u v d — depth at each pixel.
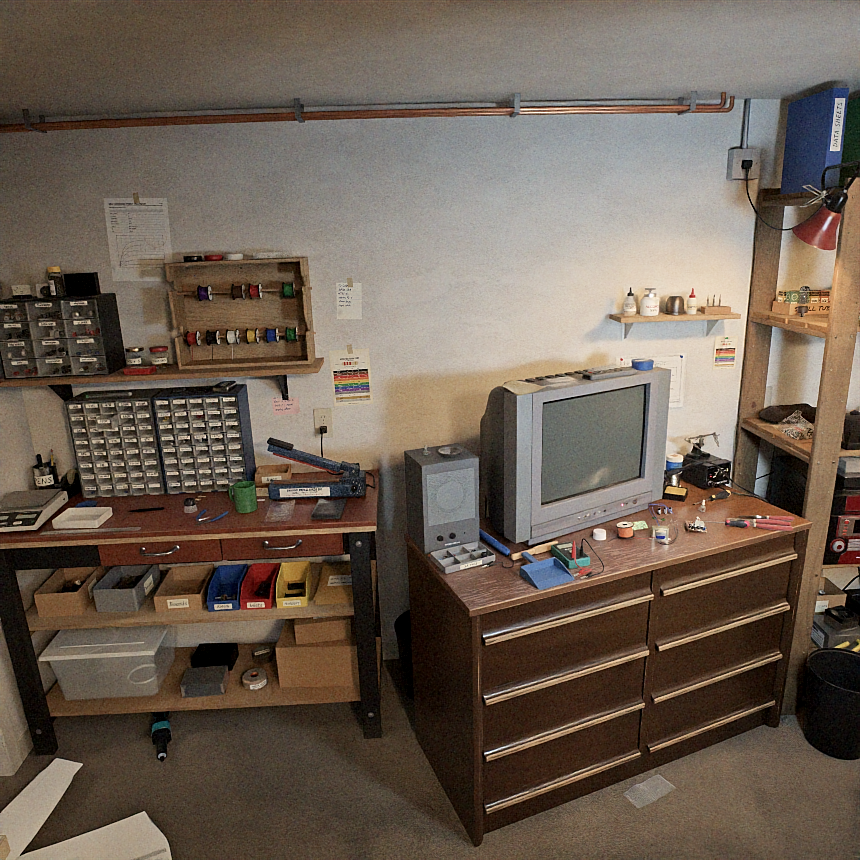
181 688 2.344
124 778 2.186
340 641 2.379
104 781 2.174
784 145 2.305
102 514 2.180
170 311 2.349
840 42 1.562
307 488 2.243
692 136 2.281
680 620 2.012
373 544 2.579
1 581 2.097
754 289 2.403
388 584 2.698
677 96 2.190
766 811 1.978
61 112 2.094
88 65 1.573
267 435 2.496
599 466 2.071
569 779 1.980
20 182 2.201
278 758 2.263
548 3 1.270
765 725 2.331
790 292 2.321
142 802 2.088
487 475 2.190
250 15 1.281
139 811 2.054
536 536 1.985
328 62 1.651
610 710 1.986
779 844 1.865
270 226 2.288
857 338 2.518
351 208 2.287
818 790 2.043
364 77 1.820
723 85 2.031
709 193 2.338
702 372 2.522
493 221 2.325
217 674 2.394
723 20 1.391
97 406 2.251
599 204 2.329
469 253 2.351
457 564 1.864
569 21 1.383
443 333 2.426
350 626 2.381
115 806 2.073
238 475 2.378
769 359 2.522
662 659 2.026
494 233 2.337
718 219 2.365
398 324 2.407
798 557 2.130
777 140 2.299
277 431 2.493
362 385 2.461
